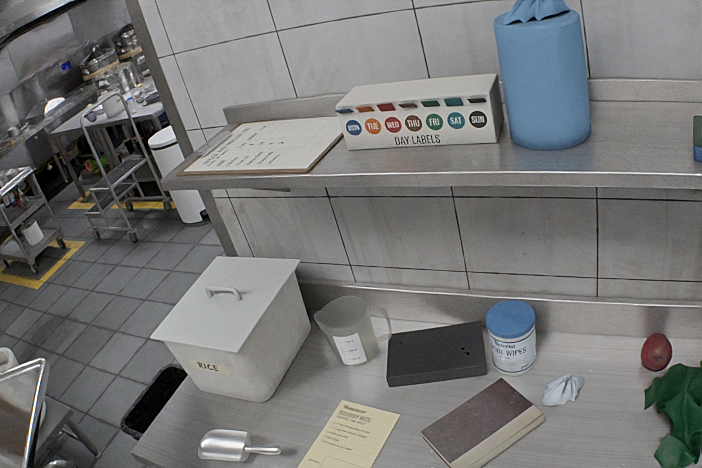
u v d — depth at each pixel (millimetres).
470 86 850
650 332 1133
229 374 1239
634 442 939
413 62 1021
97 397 2699
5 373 1459
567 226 1097
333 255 1409
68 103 5817
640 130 785
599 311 1158
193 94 1273
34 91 6075
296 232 1412
